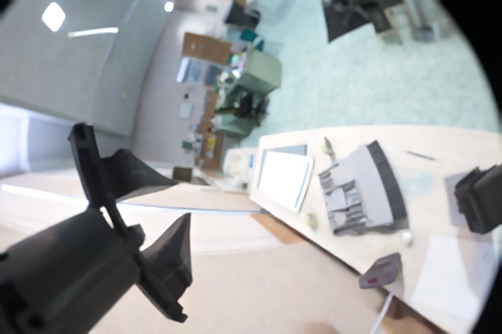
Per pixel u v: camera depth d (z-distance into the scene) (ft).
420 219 0.377
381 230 0.650
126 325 0.394
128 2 2.473
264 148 2.377
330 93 3.593
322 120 4.093
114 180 0.238
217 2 7.760
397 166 0.562
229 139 13.960
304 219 1.262
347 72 2.753
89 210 0.179
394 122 1.782
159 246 0.348
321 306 0.636
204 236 1.587
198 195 3.000
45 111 1.838
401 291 0.365
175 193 2.847
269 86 6.527
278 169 1.953
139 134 11.918
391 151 0.600
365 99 2.438
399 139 0.527
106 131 6.164
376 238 0.676
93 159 0.217
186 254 0.321
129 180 0.239
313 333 0.455
